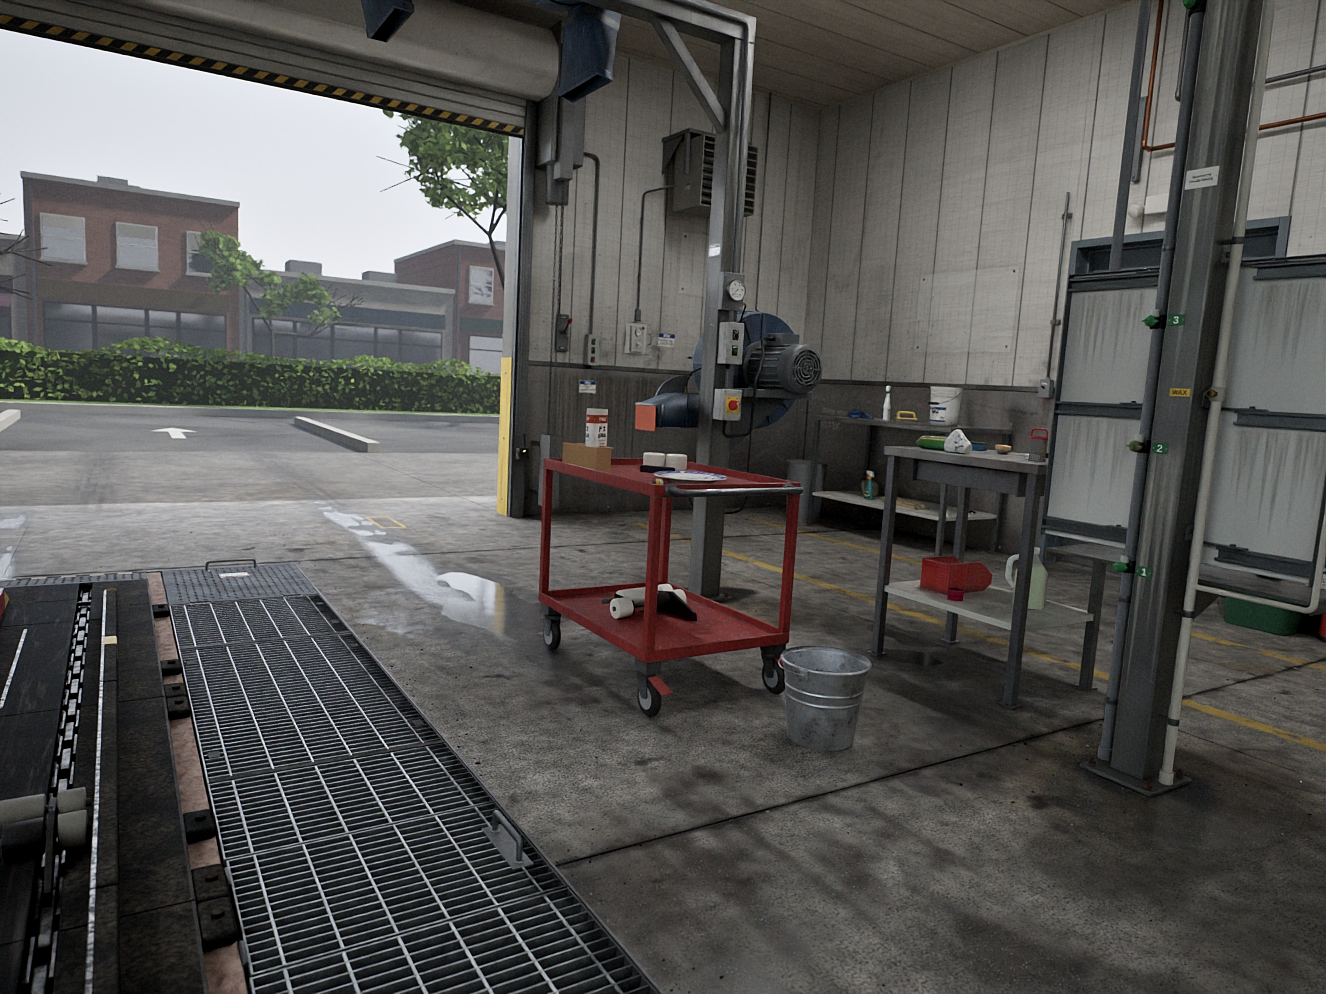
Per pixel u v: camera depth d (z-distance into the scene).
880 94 7.264
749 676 3.327
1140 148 5.404
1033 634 4.166
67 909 1.665
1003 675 3.512
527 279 6.520
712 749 2.638
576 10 4.112
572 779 2.389
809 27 6.138
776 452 8.148
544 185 6.600
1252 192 4.913
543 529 3.477
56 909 1.716
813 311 8.016
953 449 3.390
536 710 2.869
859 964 1.680
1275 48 4.801
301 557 4.944
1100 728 2.990
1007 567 3.439
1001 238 6.305
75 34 4.924
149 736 2.441
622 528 6.528
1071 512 2.838
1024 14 5.745
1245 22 2.301
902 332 7.116
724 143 4.211
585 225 6.821
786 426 8.169
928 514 6.144
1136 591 2.560
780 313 7.950
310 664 3.203
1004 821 2.286
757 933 1.758
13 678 2.813
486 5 6.072
